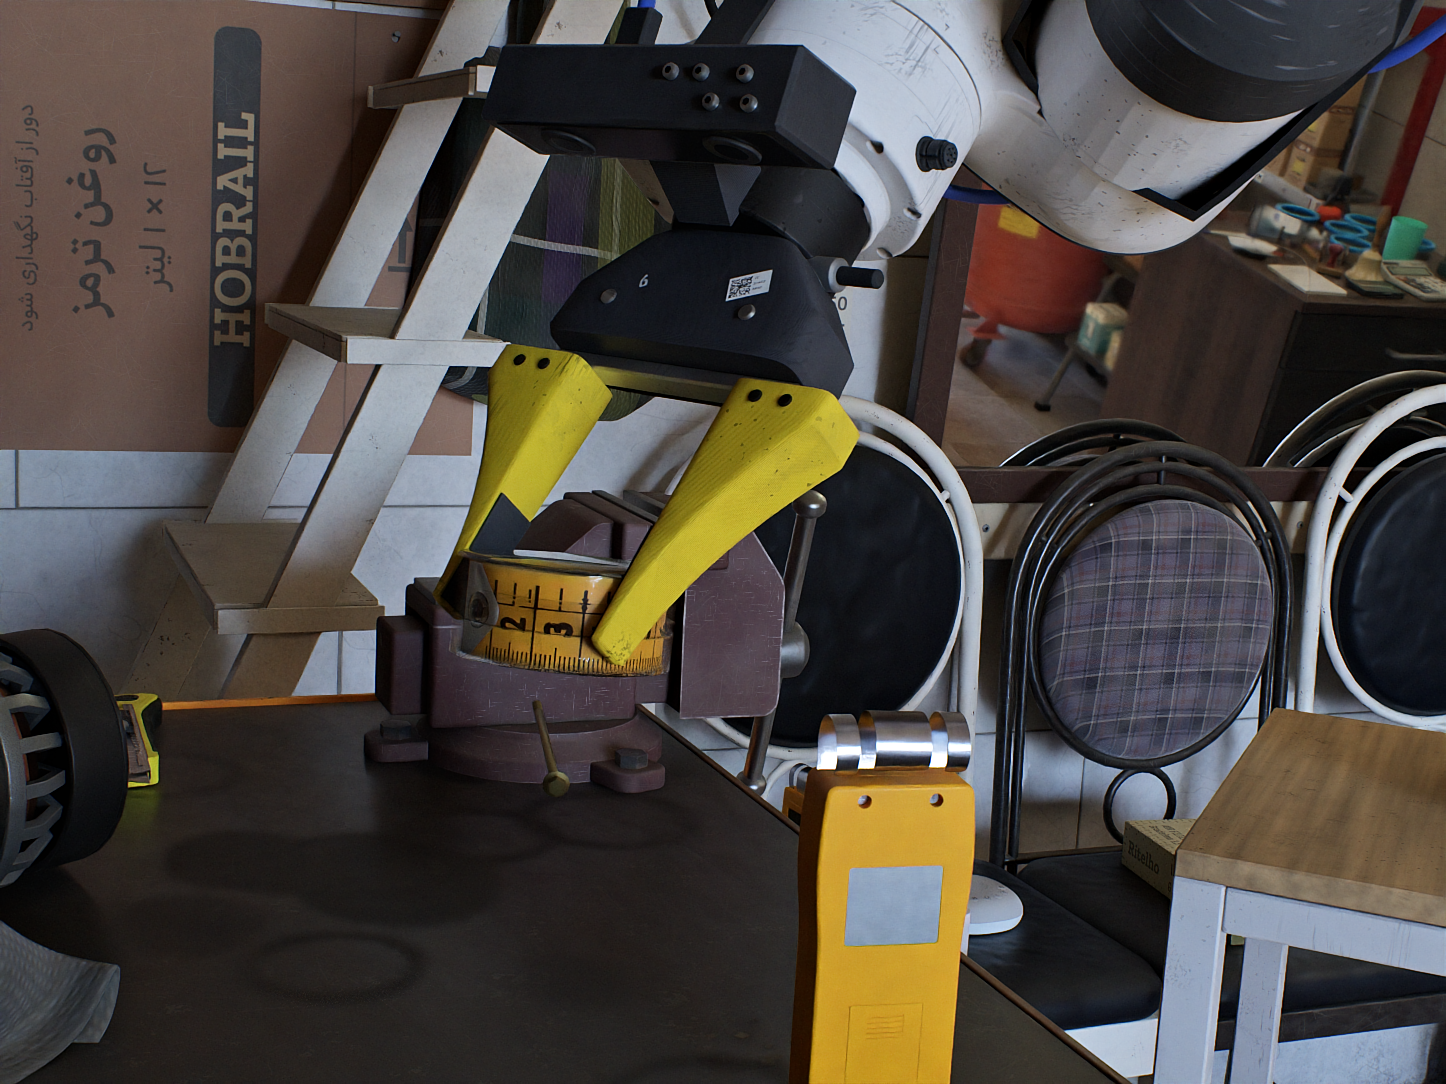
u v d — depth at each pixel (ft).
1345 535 8.026
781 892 3.200
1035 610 7.218
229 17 6.175
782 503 1.864
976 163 2.273
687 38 6.784
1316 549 7.671
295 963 2.794
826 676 6.866
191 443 6.375
